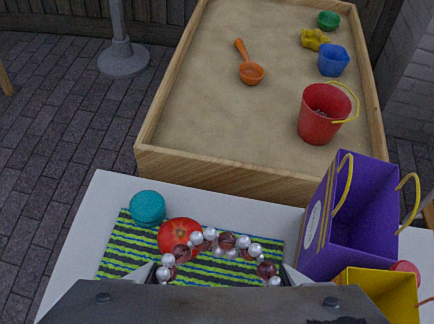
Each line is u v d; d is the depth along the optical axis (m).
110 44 1.956
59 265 0.464
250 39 1.117
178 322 0.106
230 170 0.756
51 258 1.176
